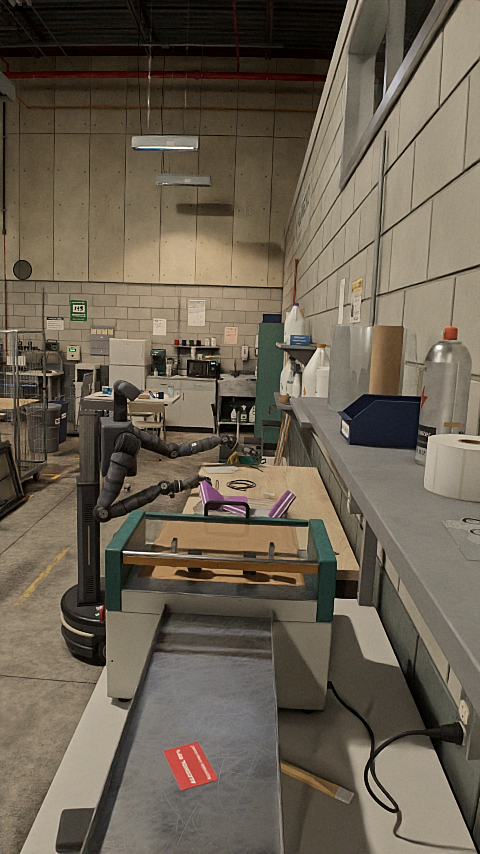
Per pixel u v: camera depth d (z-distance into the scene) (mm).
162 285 9530
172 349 9704
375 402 916
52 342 9442
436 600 384
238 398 9801
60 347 9773
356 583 2056
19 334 9763
